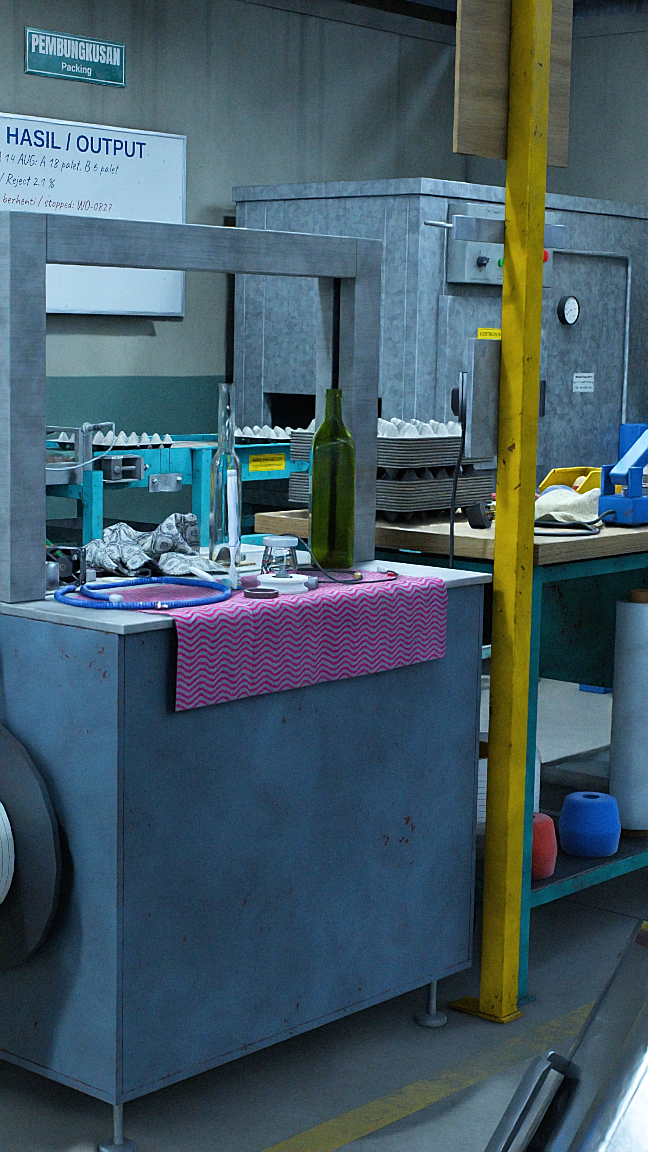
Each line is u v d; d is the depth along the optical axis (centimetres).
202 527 551.5
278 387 637.2
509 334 321.8
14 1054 286.0
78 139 600.4
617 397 687.4
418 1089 305.3
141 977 272.8
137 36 616.4
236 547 296.5
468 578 320.9
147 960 273.4
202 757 277.7
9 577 278.5
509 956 335.8
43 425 280.3
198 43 637.2
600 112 711.0
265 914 291.9
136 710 266.6
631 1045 125.8
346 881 306.0
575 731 586.5
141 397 634.4
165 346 640.3
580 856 369.2
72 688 269.8
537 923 393.4
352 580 310.4
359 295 331.1
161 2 622.8
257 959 291.6
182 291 641.1
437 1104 299.5
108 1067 271.9
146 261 292.4
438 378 605.1
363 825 307.9
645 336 697.5
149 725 268.9
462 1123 292.5
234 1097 300.7
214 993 285.0
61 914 275.8
